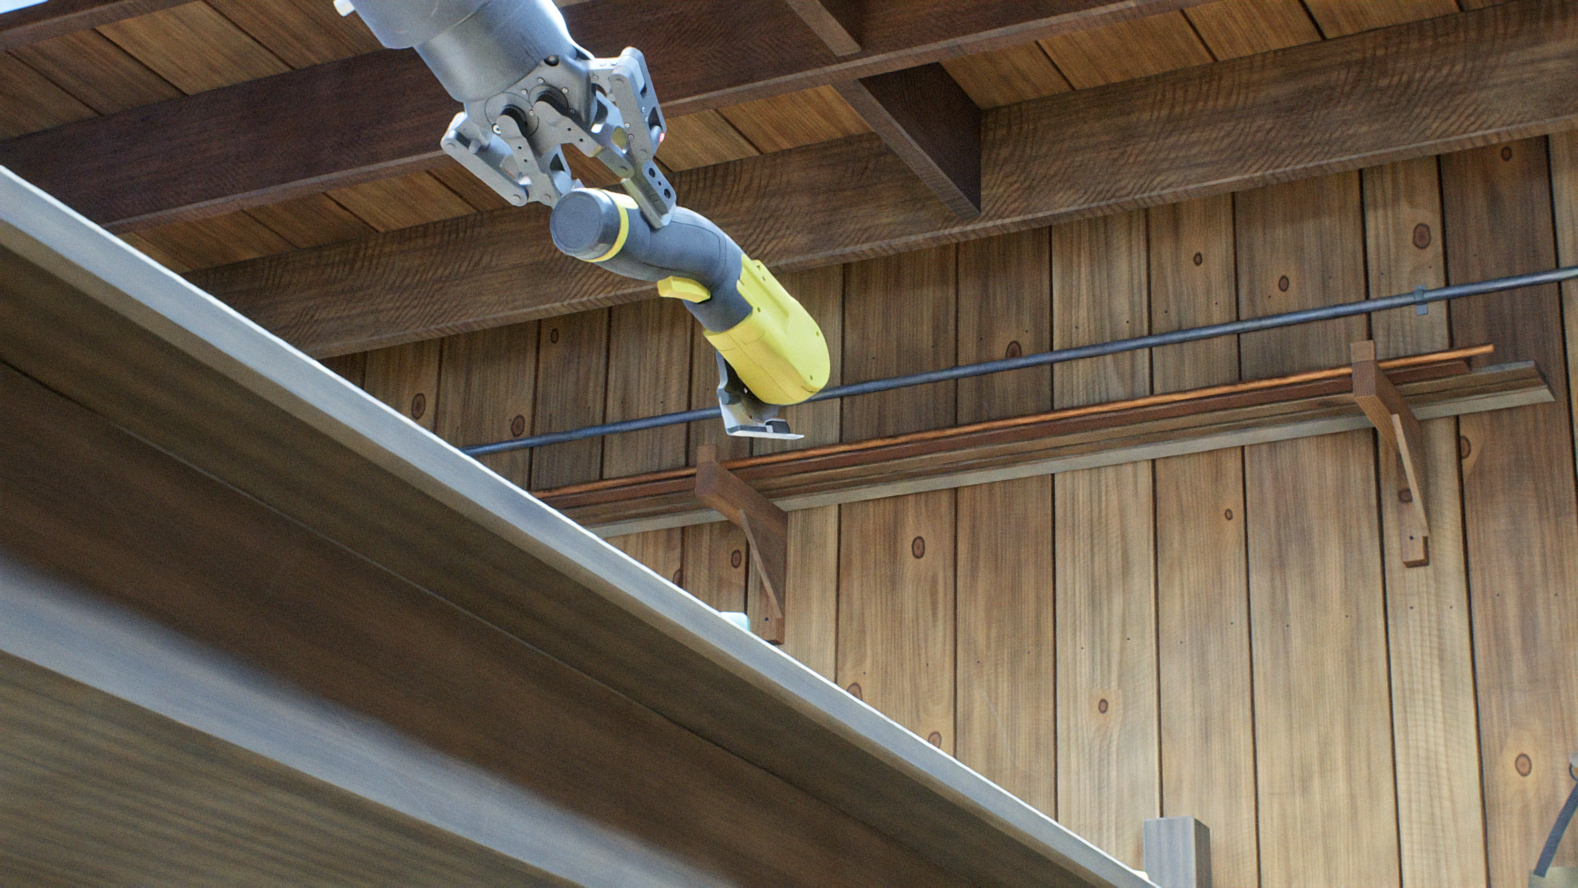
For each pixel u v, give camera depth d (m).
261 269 5.530
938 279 5.207
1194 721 4.670
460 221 5.345
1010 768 4.788
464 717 1.139
